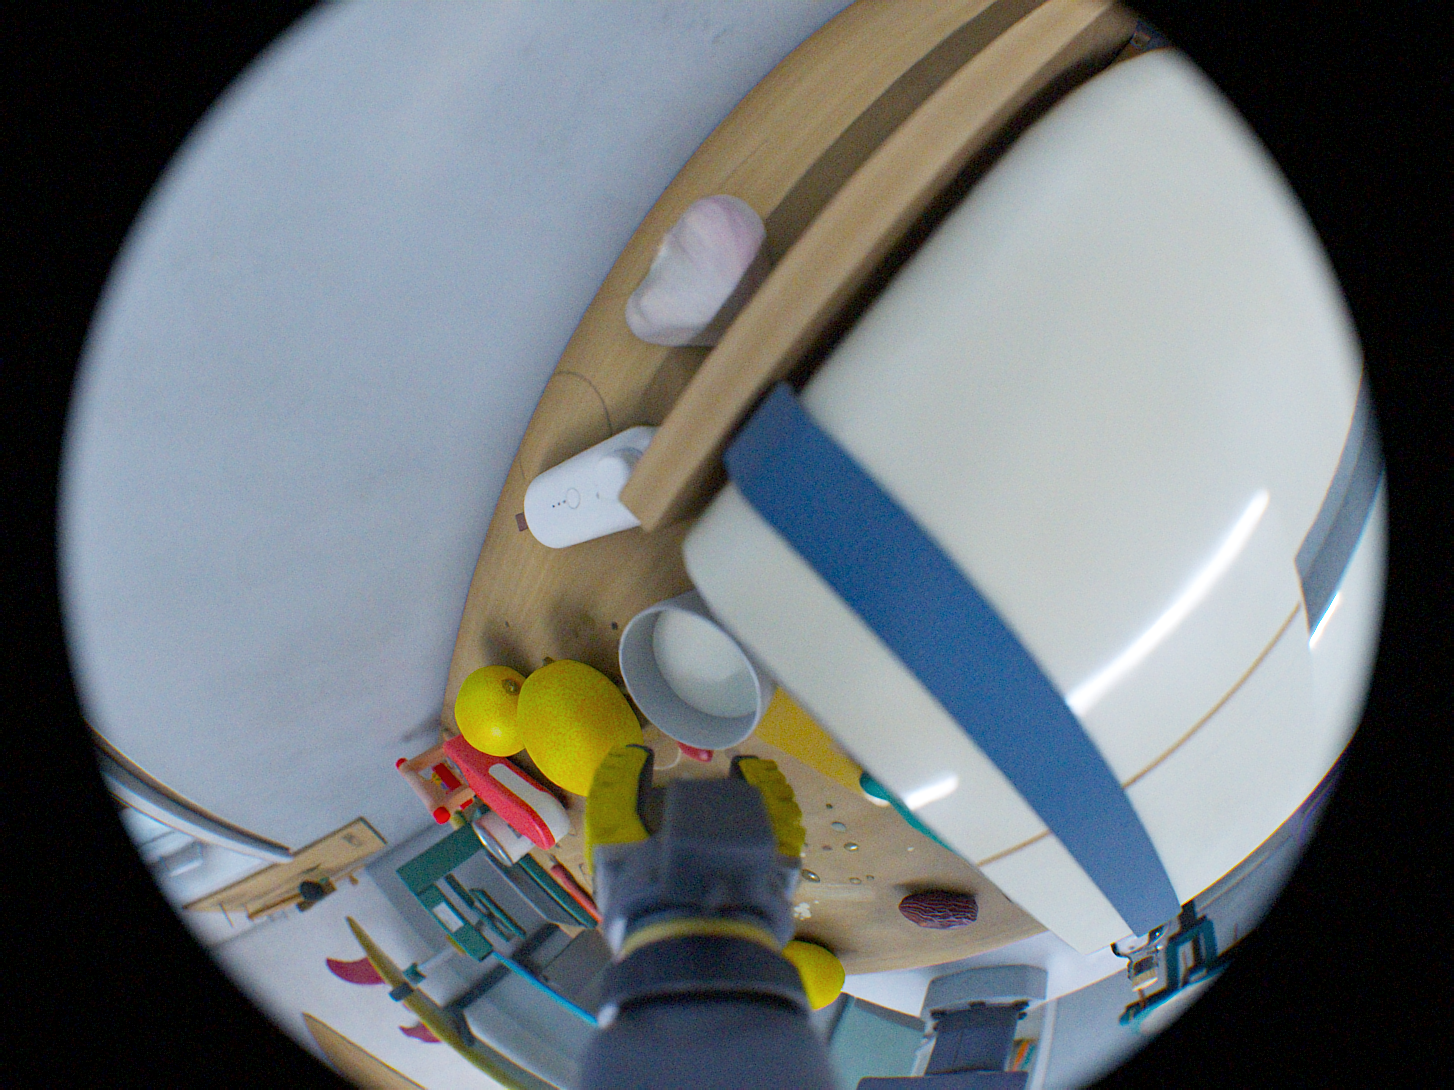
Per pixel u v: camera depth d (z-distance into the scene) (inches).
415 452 7.43
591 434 8.77
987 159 2.84
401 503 8.03
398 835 34.35
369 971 15.75
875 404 3.06
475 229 4.82
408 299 4.86
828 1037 41.31
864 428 3.13
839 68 4.32
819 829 8.16
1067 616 2.57
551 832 11.75
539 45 2.52
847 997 52.85
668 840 2.53
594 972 15.87
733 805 3.04
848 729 3.71
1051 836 2.75
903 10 2.96
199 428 2.51
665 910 2.60
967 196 2.59
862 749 3.68
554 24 2.26
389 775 18.76
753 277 5.14
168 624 2.68
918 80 3.79
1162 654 2.09
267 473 4.32
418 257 4.42
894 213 2.97
